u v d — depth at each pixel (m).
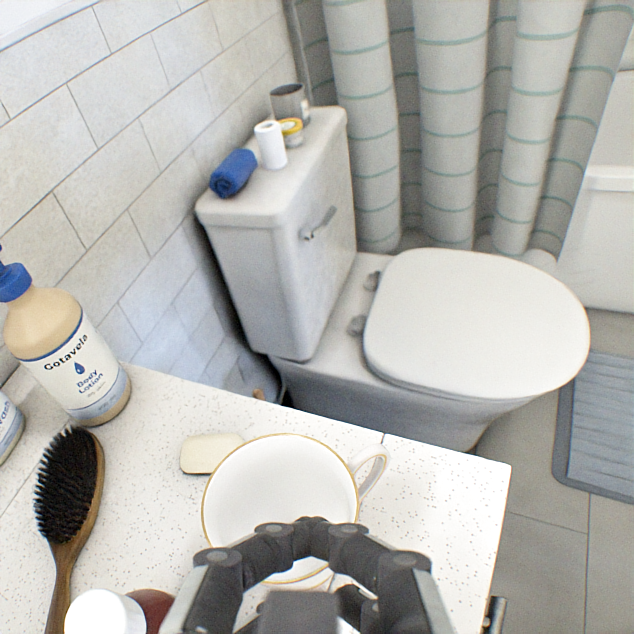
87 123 0.553
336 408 1.129
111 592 0.179
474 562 0.245
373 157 1.056
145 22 0.595
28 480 0.409
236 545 0.156
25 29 0.443
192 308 0.841
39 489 0.368
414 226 1.308
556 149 0.895
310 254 0.806
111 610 0.173
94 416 0.413
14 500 0.397
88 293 0.615
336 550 0.157
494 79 0.880
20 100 0.465
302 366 0.953
